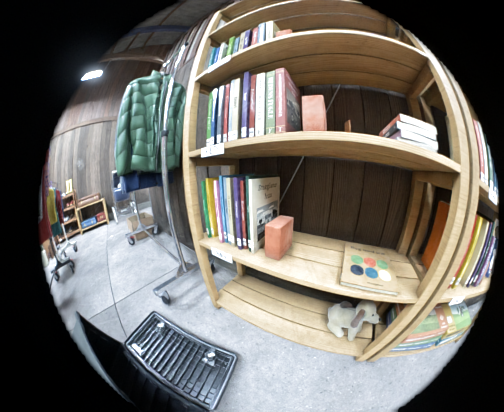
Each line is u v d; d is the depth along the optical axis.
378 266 0.325
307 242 0.522
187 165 0.428
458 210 0.096
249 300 0.668
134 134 0.468
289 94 0.276
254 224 0.428
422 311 0.167
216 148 0.342
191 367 0.302
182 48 0.286
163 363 0.261
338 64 0.228
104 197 1.739
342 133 0.203
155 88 0.433
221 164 0.563
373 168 0.415
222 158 0.560
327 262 0.397
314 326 0.502
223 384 0.251
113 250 0.973
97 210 1.580
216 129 0.399
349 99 0.366
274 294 0.714
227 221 0.474
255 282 0.805
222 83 0.378
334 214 0.541
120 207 2.208
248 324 0.591
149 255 1.059
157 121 0.586
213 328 0.541
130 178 0.598
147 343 0.320
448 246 0.122
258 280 0.823
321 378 0.285
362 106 0.354
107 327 0.233
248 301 0.661
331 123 0.439
